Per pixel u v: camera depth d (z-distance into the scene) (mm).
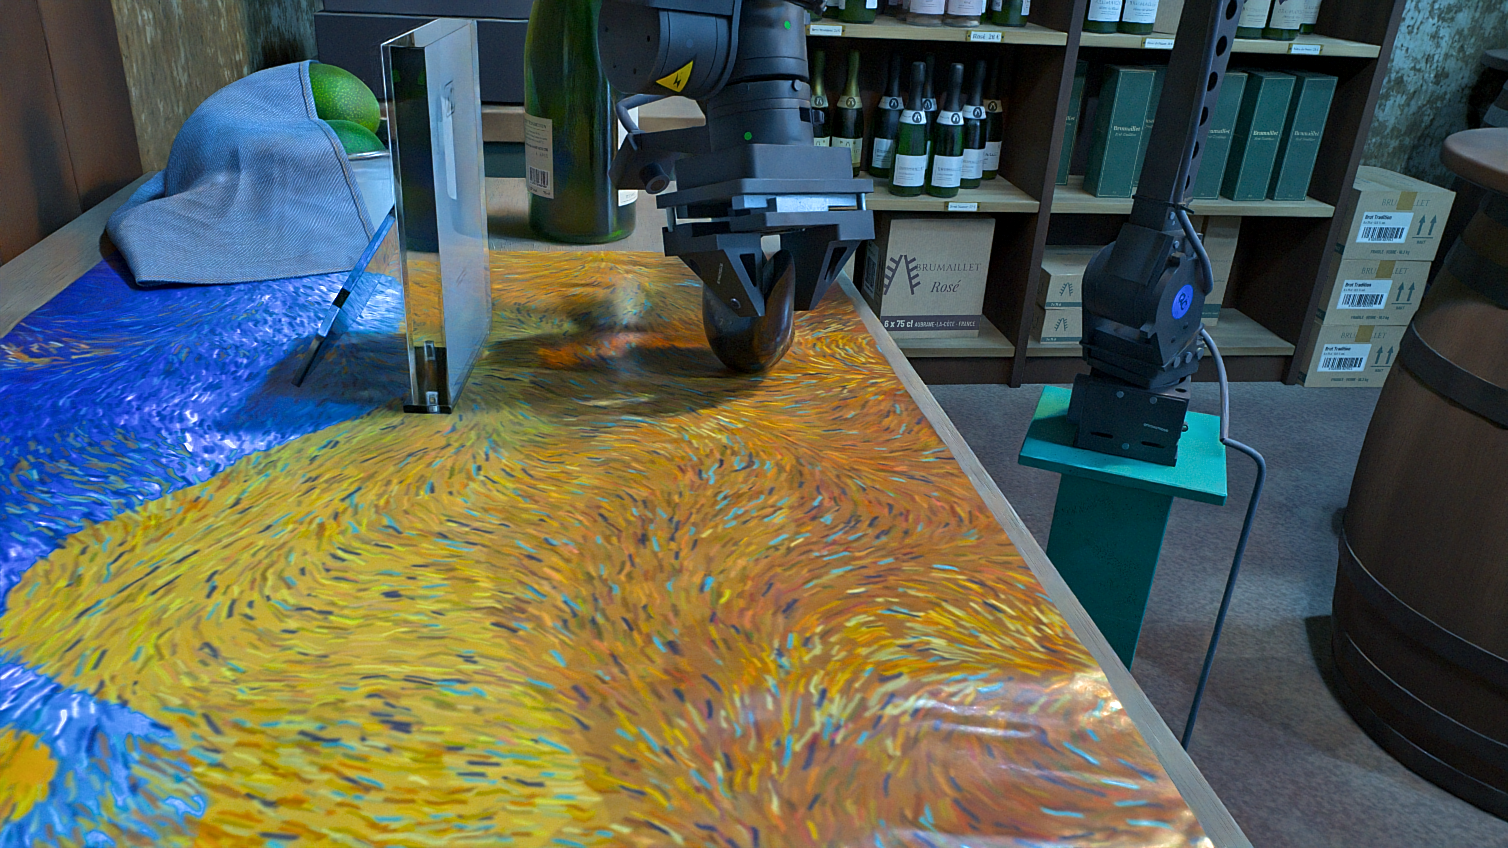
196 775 336
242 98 865
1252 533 2374
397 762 344
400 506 485
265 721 355
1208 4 849
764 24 571
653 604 429
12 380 585
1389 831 1601
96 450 520
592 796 336
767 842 323
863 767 353
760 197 569
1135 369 970
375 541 459
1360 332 3100
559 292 760
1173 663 1940
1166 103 887
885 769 353
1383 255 3002
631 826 326
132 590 420
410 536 463
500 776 342
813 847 322
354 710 359
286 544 455
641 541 471
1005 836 330
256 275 754
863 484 528
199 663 383
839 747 361
